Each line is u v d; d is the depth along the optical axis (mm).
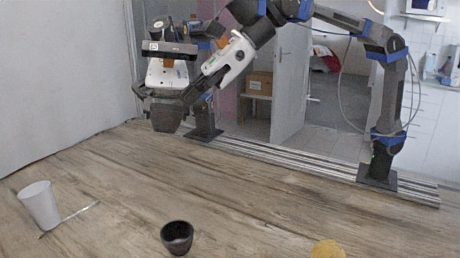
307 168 815
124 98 1274
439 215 598
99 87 1120
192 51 552
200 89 503
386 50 529
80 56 1012
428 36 2173
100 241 570
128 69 1239
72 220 632
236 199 716
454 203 633
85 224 621
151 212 670
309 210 662
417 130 2095
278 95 2566
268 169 854
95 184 787
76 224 619
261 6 459
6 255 505
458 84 1829
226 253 544
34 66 844
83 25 982
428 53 2200
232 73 476
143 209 680
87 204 695
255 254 539
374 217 619
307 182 778
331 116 3706
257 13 463
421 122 2052
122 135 1136
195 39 947
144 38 3831
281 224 620
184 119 560
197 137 1033
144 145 1038
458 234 528
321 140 2980
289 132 3029
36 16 798
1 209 655
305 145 2873
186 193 745
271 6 468
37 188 609
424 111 2006
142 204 700
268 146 968
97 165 896
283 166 862
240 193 740
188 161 914
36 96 878
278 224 621
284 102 2747
